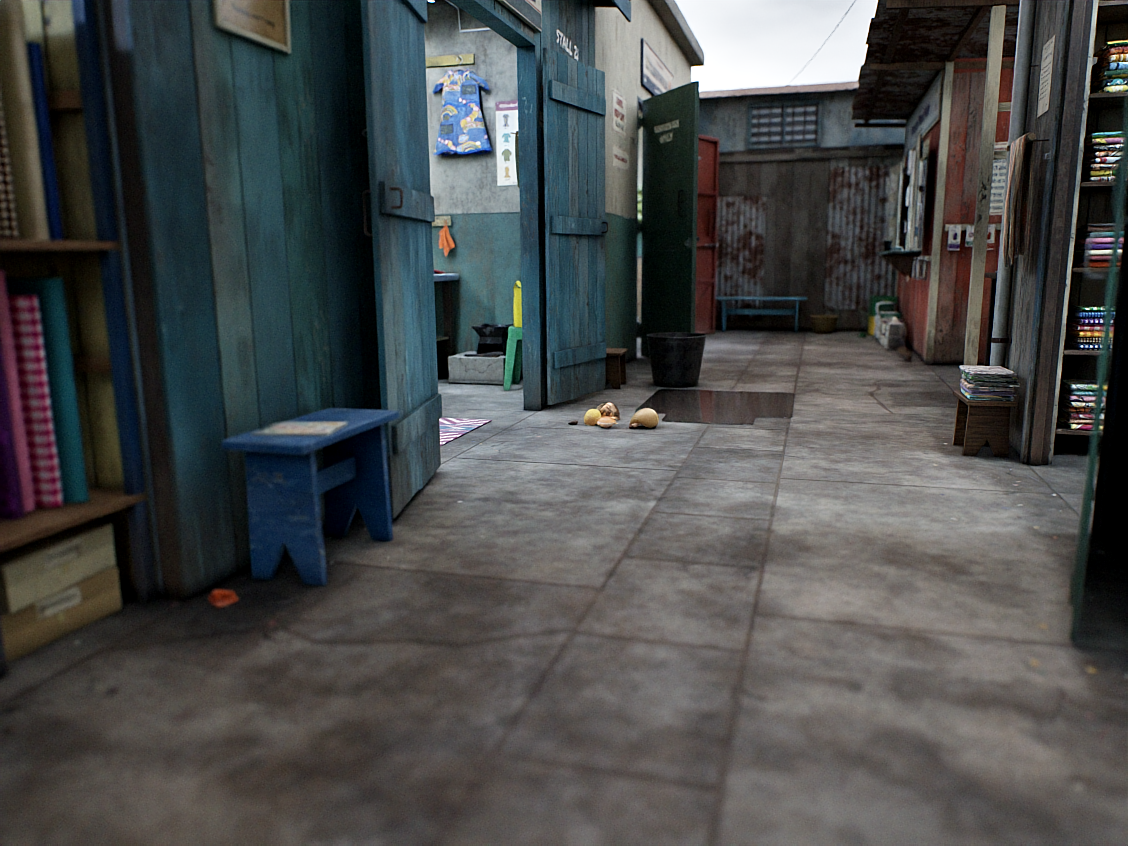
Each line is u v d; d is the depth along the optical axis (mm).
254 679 1889
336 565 2594
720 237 10844
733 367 7209
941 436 4362
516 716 1728
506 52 6296
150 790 1494
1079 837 1348
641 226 7736
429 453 3488
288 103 2656
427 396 3449
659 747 1609
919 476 3573
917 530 2869
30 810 1443
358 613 2238
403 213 2994
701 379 6510
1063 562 2557
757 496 3297
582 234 5377
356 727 1690
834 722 1688
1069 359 4129
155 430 2248
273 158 2594
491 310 6696
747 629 2116
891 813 1411
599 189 5565
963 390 4029
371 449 2762
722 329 10713
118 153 2124
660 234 7446
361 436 2763
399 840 1359
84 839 1369
